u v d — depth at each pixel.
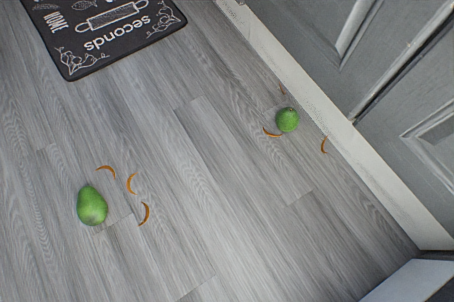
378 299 0.464
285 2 0.491
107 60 0.716
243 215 0.566
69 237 0.548
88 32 0.760
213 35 0.763
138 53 0.737
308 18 0.444
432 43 0.292
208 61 0.727
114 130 0.644
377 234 0.552
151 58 0.731
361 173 0.586
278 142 0.633
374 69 0.376
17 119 0.656
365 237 0.549
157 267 0.527
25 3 0.800
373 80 0.388
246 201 0.578
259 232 0.553
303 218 0.564
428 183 0.394
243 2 0.623
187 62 0.725
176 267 0.527
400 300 0.420
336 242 0.546
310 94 0.606
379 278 0.520
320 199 0.580
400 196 0.509
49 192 0.585
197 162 0.613
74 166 0.609
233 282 0.517
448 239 0.454
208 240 0.547
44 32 0.755
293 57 0.541
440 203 0.393
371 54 0.368
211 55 0.735
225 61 0.727
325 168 0.608
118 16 0.785
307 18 0.447
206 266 0.528
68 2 0.807
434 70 0.302
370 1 0.338
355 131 0.530
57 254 0.536
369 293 0.505
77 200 0.530
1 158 0.616
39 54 0.735
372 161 0.530
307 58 0.501
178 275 0.521
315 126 0.650
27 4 0.798
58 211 0.569
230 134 0.641
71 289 0.511
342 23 0.386
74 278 0.519
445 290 0.377
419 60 0.312
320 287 0.514
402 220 0.541
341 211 0.570
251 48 0.745
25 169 0.606
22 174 0.601
